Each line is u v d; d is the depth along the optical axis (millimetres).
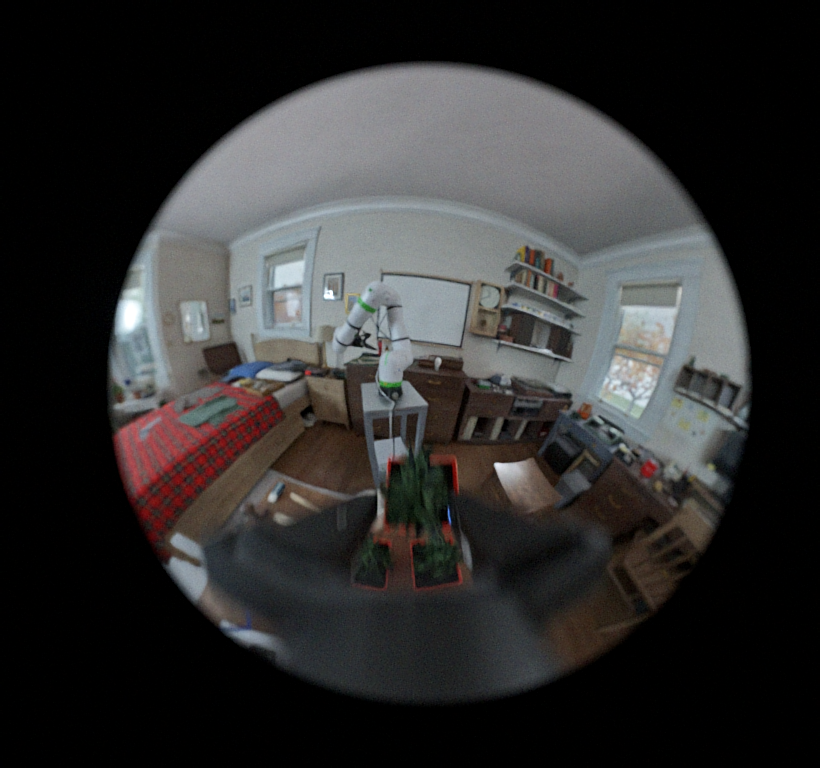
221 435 444
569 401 1431
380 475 918
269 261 1042
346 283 1306
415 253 1229
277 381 1210
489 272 1313
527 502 705
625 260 570
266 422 830
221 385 825
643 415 593
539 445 1670
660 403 446
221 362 1109
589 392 1224
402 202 935
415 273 1297
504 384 1607
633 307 673
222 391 753
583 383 1312
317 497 266
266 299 1256
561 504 790
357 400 1311
